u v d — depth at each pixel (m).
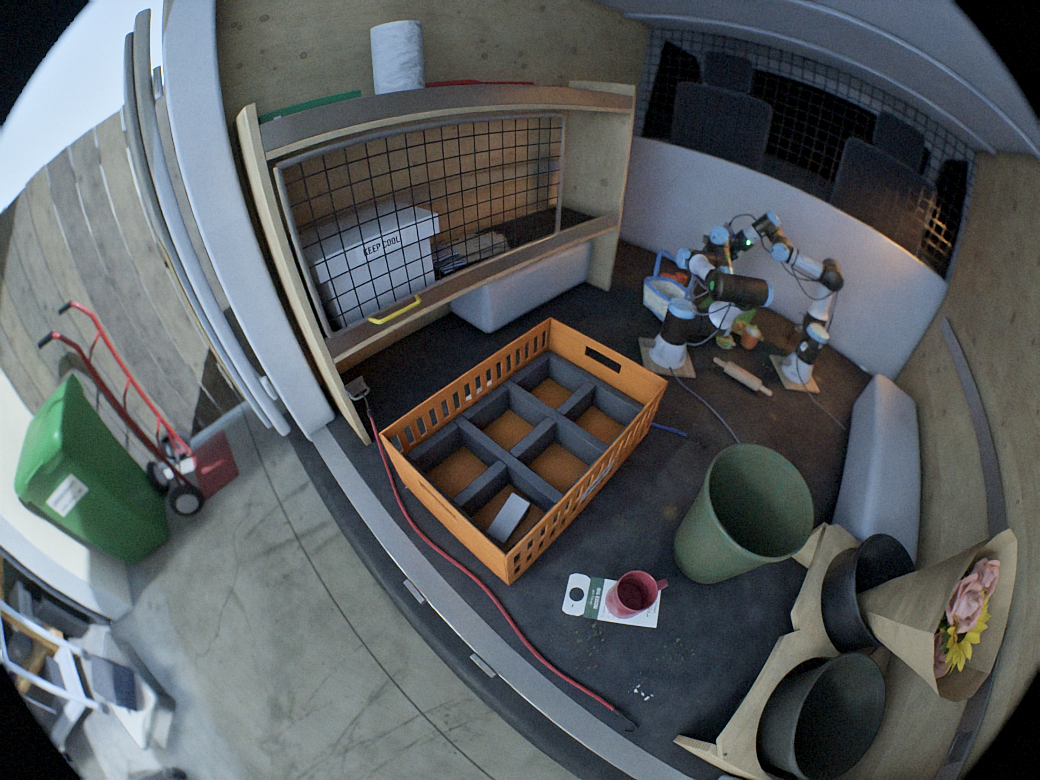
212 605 0.963
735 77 0.973
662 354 1.105
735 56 0.902
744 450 0.613
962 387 0.488
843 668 0.327
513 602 0.654
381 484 0.834
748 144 1.139
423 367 1.120
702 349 1.202
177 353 1.249
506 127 0.995
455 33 0.628
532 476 0.751
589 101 0.772
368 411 0.786
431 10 0.532
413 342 1.206
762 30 0.573
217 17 0.219
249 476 1.420
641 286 1.488
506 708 0.524
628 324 1.288
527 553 0.625
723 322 0.955
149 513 1.013
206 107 0.318
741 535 0.703
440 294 0.830
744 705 0.355
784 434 0.936
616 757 0.420
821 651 0.383
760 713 0.335
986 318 0.383
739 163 1.167
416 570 0.694
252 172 0.429
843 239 0.994
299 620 1.010
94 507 0.692
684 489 0.828
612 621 0.621
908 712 0.156
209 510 1.265
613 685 0.528
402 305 0.766
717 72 1.012
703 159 1.269
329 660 0.925
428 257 0.817
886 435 0.672
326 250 0.630
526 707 0.525
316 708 0.786
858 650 0.437
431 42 0.614
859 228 0.911
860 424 0.838
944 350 0.647
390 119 0.493
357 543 0.759
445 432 0.828
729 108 1.036
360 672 0.914
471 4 0.572
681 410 1.005
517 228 1.163
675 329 1.026
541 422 0.854
